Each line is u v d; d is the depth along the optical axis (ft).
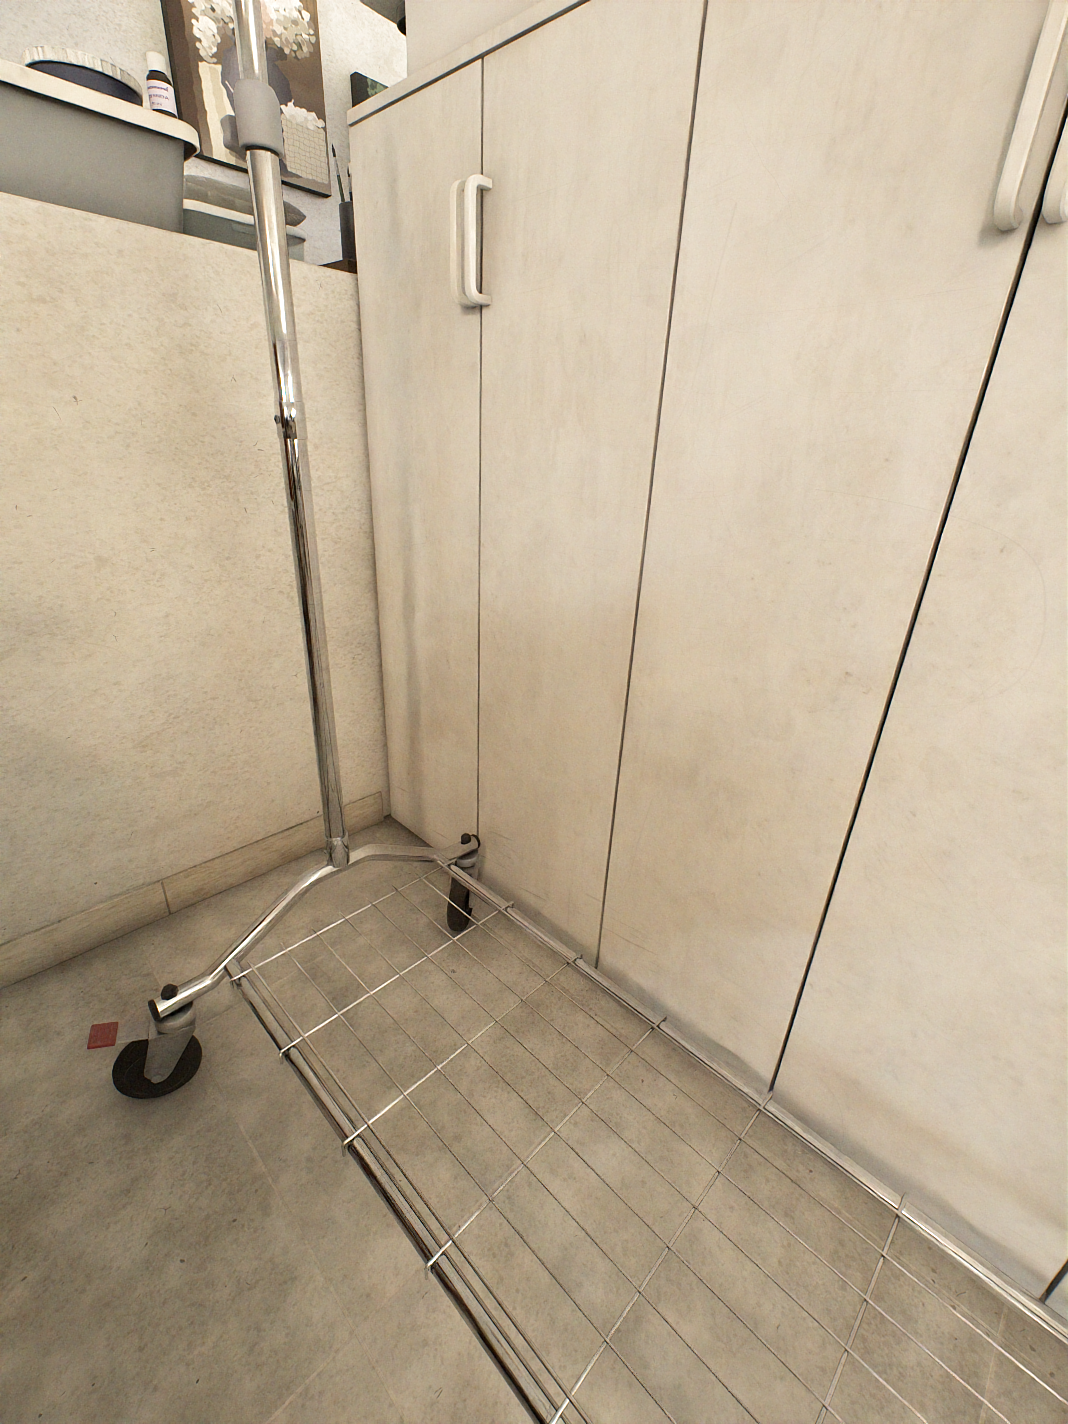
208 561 3.164
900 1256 2.228
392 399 3.264
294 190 5.905
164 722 3.260
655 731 2.620
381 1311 2.026
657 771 2.670
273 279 1.925
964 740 1.820
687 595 2.339
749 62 1.748
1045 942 1.812
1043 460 1.537
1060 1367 1.975
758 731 2.282
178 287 2.723
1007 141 1.434
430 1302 2.052
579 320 2.351
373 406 3.396
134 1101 2.610
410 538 3.480
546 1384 1.887
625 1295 2.092
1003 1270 2.170
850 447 1.826
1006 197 1.382
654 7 1.882
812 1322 2.049
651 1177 2.430
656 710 2.586
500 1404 1.844
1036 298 1.469
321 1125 2.554
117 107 2.493
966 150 1.486
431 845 4.252
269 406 3.138
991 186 1.472
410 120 2.673
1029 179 1.426
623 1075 2.814
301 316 3.112
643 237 2.094
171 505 2.968
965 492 1.663
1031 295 1.474
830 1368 1.948
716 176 1.886
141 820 3.335
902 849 2.029
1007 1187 2.082
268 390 3.112
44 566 2.698
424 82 2.566
